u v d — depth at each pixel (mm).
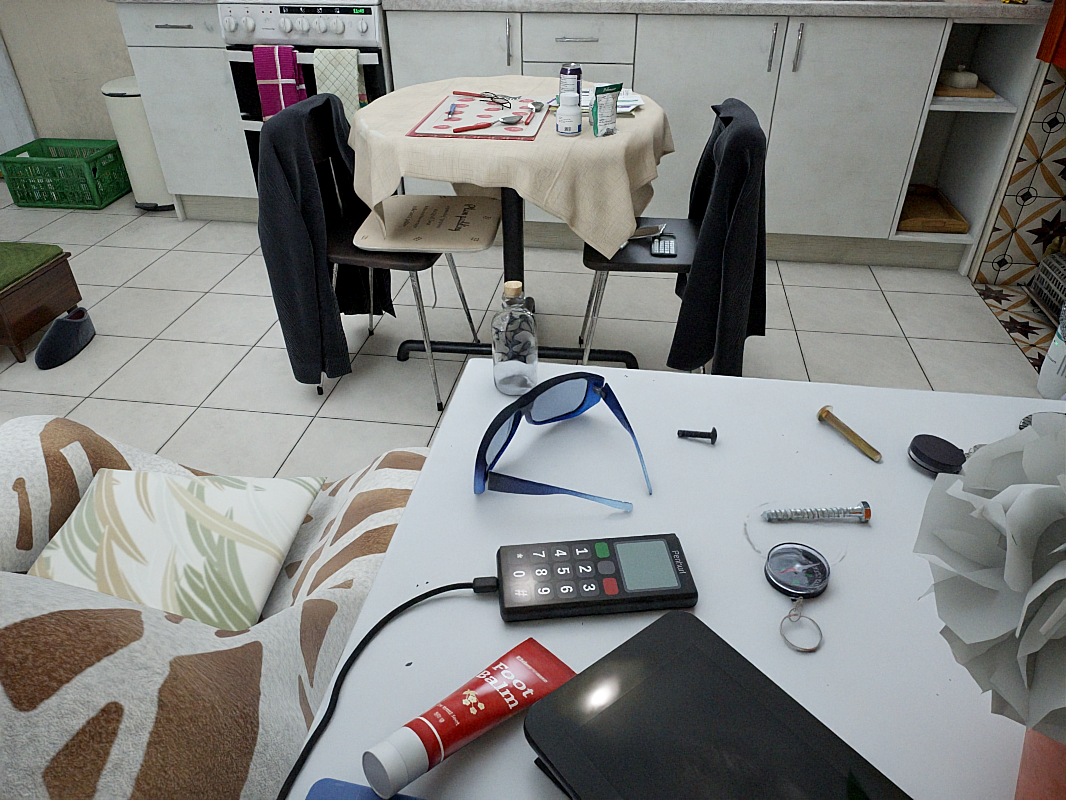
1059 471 253
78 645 450
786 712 384
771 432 627
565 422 640
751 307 2053
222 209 3408
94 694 437
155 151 3409
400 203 2230
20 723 403
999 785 380
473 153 1640
